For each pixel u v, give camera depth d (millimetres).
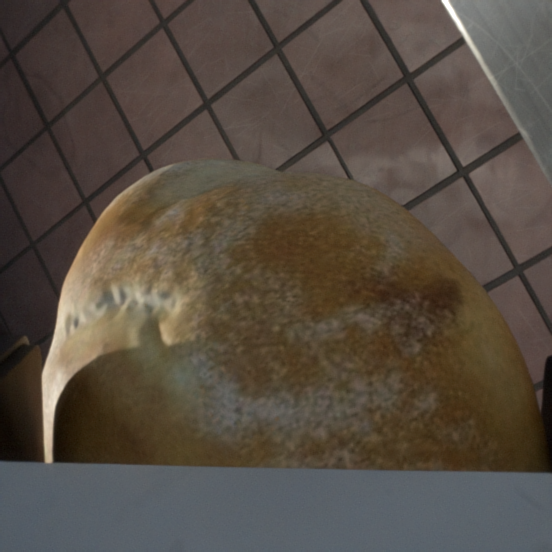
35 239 1827
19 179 1826
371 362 128
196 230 149
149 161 1672
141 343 143
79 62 1714
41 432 155
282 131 1533
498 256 1389
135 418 139
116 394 143
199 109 1606
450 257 142
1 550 64
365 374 128
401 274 135
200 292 141
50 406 157
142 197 165
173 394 136
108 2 1663
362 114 1461
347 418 127
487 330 134
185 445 133
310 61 1490
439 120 1403
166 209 159
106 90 1693
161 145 1651
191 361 136
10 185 1840
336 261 136
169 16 1608
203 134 1607
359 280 134
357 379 128
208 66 1582
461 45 1372
